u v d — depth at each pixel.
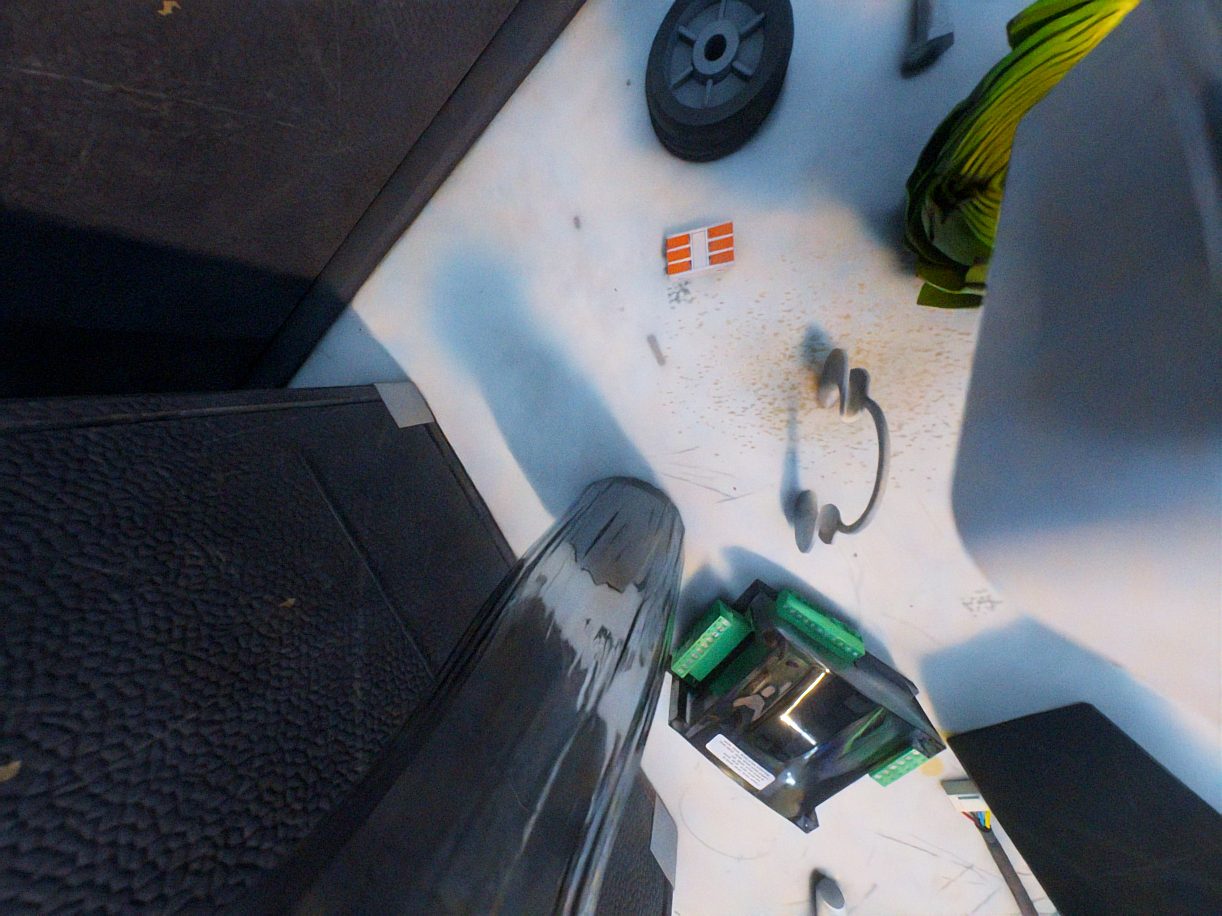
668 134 0.161
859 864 0.226
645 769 0.269
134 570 0.114
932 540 0.176
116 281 0.189
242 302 0.242
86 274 0.179
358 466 0.196
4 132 0.127
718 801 0.253
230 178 0.175
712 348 0.191
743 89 0.143
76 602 0.103
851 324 0.168
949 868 0.207
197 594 0.123
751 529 0.204
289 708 0.128
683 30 0.147
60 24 0.114
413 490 0.218
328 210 0.216
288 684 0.131
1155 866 0.125
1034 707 0.176
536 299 0.219
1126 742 0.151
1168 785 0.136
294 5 0.137
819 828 0.230
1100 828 0.138
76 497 0.112
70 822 0.088
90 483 0.116
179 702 0.109
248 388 0.316
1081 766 0.154
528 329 0.225
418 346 0.257
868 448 0.177
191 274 0.207
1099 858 0.133
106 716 0.098
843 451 0.181
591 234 0.200
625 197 0.190
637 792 0.252
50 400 0.117
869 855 0.223
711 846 0.264
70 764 0.091
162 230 0.179
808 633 0.184
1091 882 0.131
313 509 0.167
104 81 0.129
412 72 0.176
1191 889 0.118
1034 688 0.175
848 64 0.150
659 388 0.205
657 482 0.218
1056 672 0.170
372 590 0.171
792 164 0.163
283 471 0.164
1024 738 0.172
